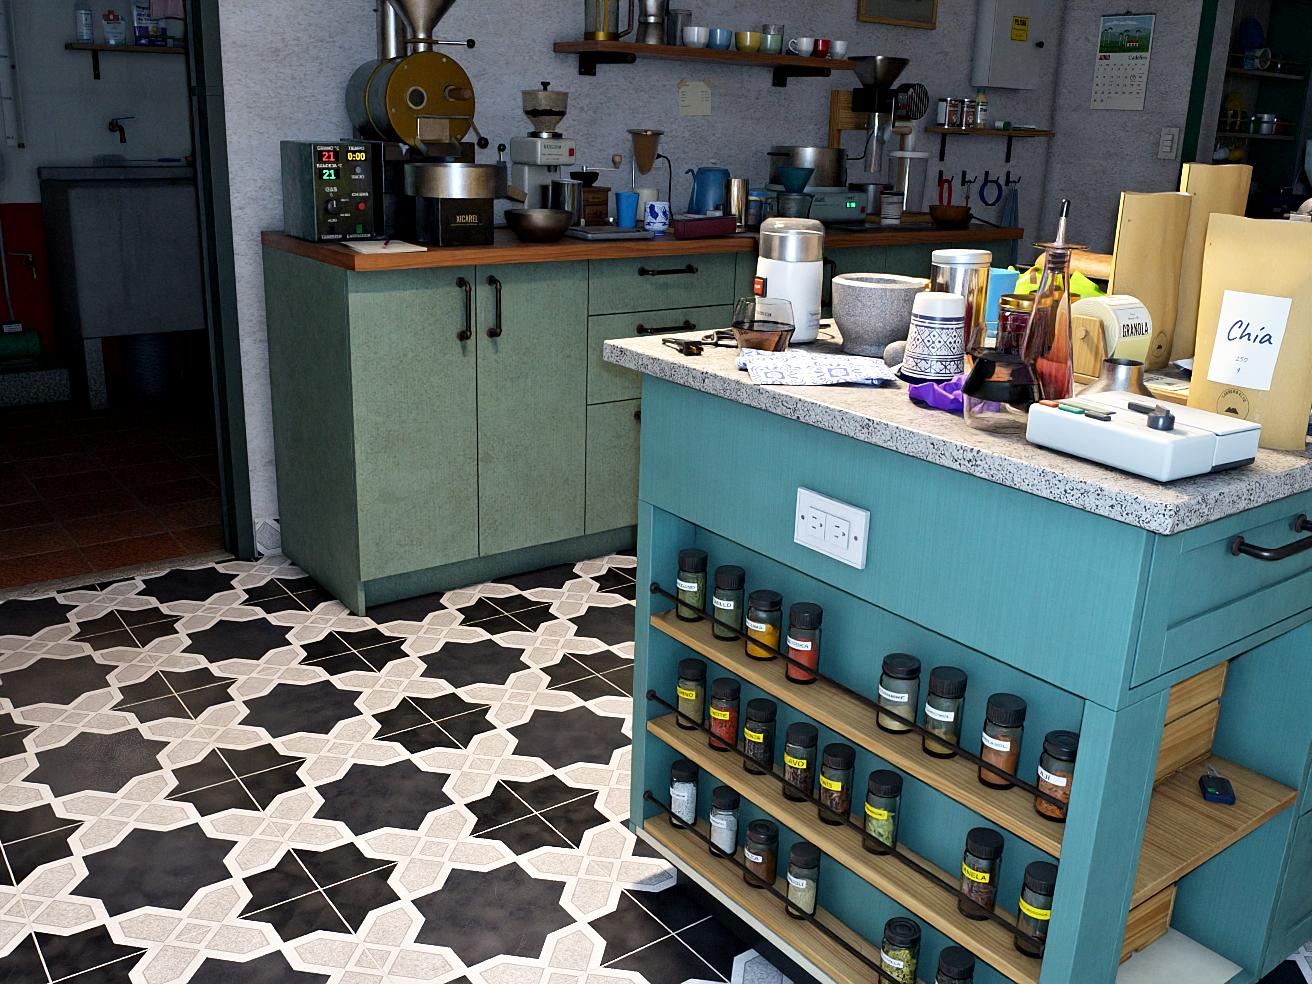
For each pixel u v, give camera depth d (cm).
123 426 464.7
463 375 294.8
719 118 391.8
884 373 149.2
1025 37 457.8
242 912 186.0
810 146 418.6
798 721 170.4
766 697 175.5
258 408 324.0
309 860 199.9
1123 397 126.4
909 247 379.2
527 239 303.5
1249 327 124.7
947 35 445.2
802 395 142.4
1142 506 107.4
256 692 256.9
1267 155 585.4
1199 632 124.0
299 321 298.7
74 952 175.3
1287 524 131.7
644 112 373.8
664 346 170.1
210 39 291.6
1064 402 122.4
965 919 142.0
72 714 244.4
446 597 311.1
